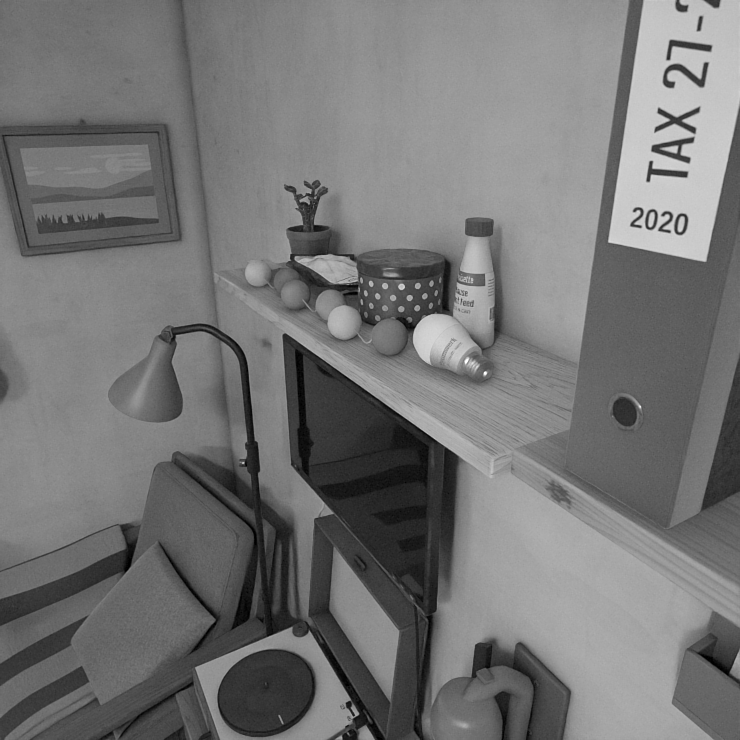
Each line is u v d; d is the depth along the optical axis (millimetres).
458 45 749
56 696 1568
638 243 300
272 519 1899
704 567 296
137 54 1612
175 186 1772
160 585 1620
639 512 334
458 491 956
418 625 1049
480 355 642
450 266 855
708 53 253
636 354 314
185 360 1966
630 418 326
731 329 285
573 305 678
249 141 1410
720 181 260
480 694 776
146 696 1406
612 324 323
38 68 1514
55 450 1850
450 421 564
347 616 1341
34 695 1571
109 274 1760
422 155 857
